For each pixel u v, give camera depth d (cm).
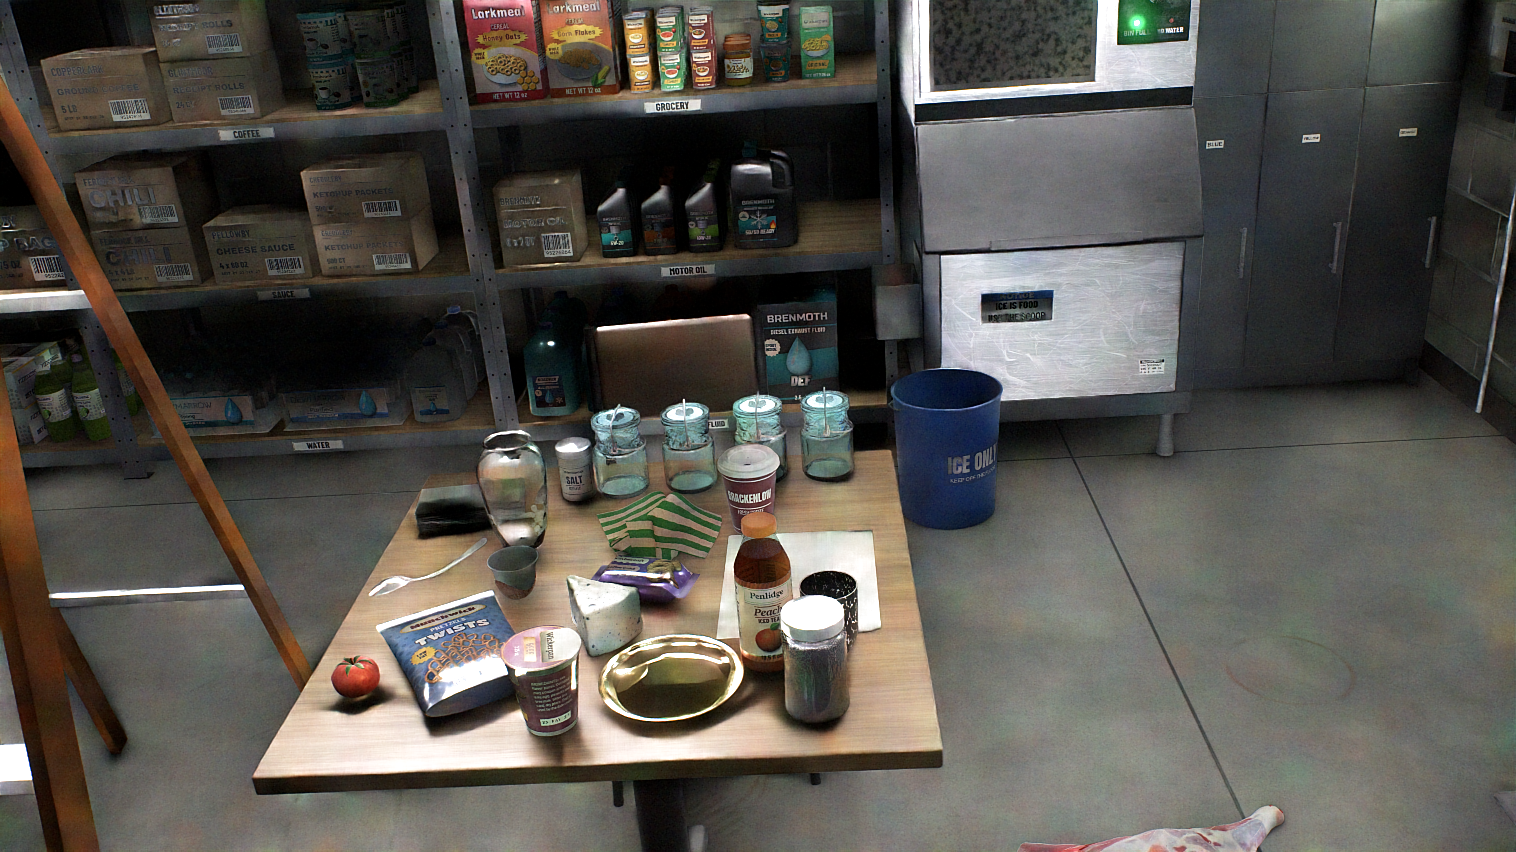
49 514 387.2
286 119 360.0
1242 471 360.0
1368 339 399.0
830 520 194.1
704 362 256.7
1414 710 258.5
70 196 388.6
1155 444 379.8
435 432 398.5
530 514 186.7
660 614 172.8
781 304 383.1
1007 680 277.2
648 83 358.5
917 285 350.0
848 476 207.6
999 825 236.2
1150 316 351.1
